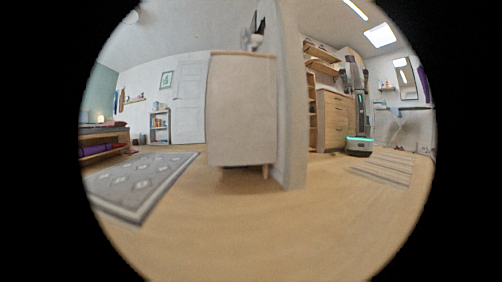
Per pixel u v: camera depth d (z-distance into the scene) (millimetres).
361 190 503
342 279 94
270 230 357
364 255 131
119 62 1234
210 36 1884
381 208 287
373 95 2032
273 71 734
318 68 1821
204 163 1170
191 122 2502
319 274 137
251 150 752
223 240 296
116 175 479
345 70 1337
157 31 1108
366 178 629
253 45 803
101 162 574
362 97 1123
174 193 541
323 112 1476
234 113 705
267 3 728
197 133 2581
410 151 1002
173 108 2275
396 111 1195
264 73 722
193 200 516
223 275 157
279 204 529
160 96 2290
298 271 166
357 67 1083
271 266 197
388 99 1579
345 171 844
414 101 853
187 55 2327
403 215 164
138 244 141
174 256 172
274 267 192
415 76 657
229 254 238
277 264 203
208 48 2362
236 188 698
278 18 565
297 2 946
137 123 2150
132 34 775
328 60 1896
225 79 669
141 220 246
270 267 193
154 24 891
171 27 1191
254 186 731
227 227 366
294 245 271
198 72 2409
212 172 941
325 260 179
